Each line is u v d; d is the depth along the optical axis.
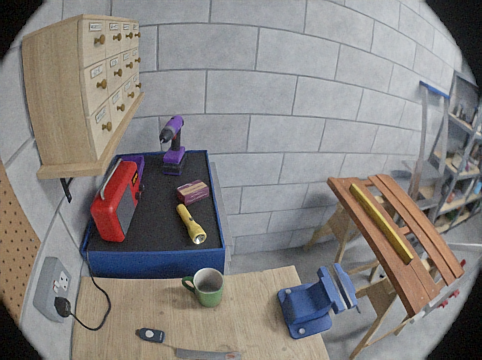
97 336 0.446
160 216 0.779
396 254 0.911
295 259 1.807
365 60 1.055
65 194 0.574
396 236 0.944
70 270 0.536
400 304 1.365
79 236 0.643
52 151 0.424
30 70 0.301
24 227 0.324
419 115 1.339
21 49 0.270
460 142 1.646
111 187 0.639
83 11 0.513
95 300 0.538
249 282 0.665
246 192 1.458
